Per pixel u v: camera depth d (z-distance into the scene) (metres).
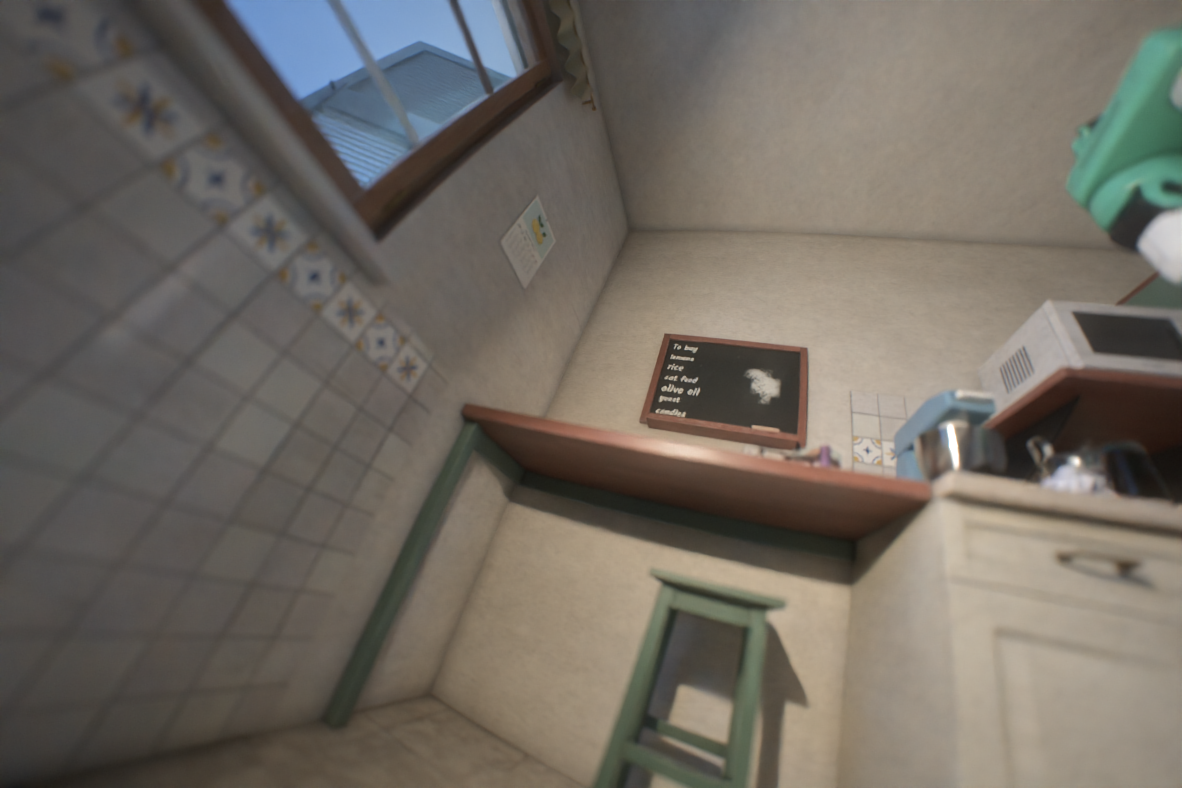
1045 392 0.750
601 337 1.702
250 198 0.475
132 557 0.392
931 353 1.229
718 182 1.724
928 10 0.936
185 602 0.449
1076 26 0.830
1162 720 0.340
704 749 0.706
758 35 1.157
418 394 0.878
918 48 1.022
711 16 1.152
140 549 0.399
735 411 1.310
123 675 0.381
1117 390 0.666
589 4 1.223
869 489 0.648
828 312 1.462
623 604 1.051
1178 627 0.380
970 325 1.245
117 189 0.342
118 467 0.375
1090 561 0.462
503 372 1.217
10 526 0.293
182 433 0.438
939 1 0.910
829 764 0.706
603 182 1.716
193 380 0.445
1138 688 0.364
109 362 0.359
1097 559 0.434
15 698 0.295
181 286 0.417
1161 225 0.457
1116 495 0.482
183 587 0.446
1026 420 0.849
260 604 0.553
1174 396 0.620
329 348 0.643
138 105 0.342
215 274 0.452
